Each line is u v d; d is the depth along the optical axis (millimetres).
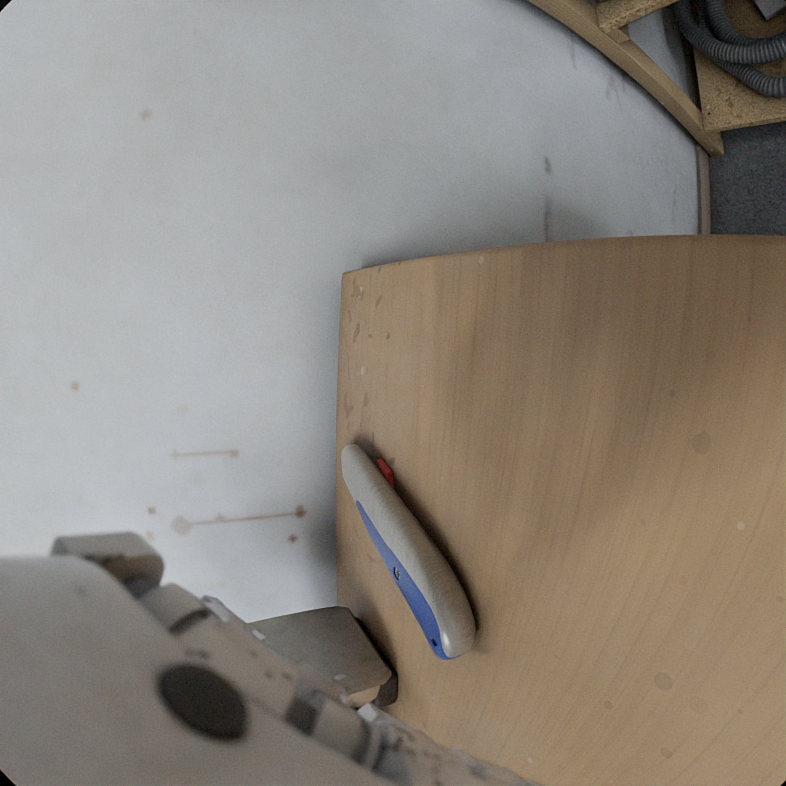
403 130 332
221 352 311
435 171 357
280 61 263
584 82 418
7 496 234
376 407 260
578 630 108
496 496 151
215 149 265
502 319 145
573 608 111
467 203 381
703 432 75
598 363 106
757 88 373
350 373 306
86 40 179
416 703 222
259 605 377
